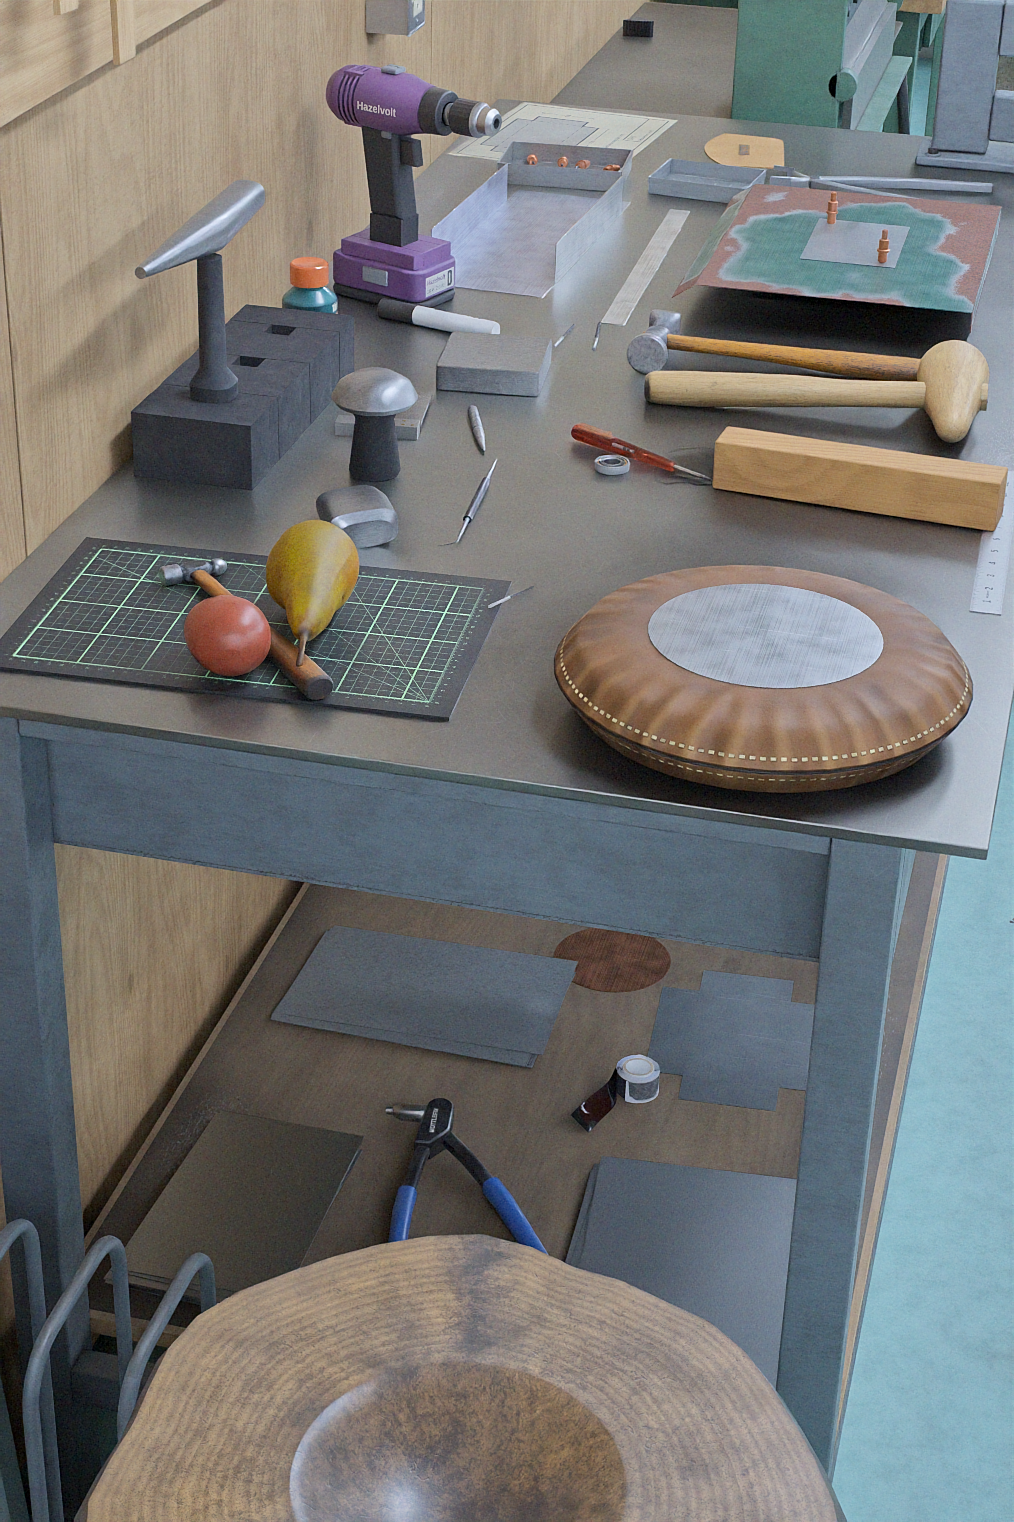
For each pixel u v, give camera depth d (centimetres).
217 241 211.0
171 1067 259.5
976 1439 241.1
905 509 214.2
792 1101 254.9
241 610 182.5
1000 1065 294.8
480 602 197.8
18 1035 204.1
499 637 193.0
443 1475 130.9
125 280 217.0
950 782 174.6
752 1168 245.2
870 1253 234.9
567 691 178.0
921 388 232.4
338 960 274.4
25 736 191.2
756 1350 221.3
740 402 235.2
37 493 204.9
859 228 272.3
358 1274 140.2
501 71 336.6
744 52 339.0
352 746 177.3
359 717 181.1
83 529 209.1
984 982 310.0
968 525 212.8
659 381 235.8
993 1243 266.6
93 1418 229.0
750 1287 228.5
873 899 177.9
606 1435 129.8
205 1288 182.3
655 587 187.2
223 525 210.5
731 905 187.0
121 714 180.7
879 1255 264.5
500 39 333.6
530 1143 247.9
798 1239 193.9
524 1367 134.0
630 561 205.9
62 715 180.6
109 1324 224.2
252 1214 235.8
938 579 204.2
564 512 214.5
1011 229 289.2
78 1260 219.1
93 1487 126.3
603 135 320.8
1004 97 308.2
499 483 219.8
